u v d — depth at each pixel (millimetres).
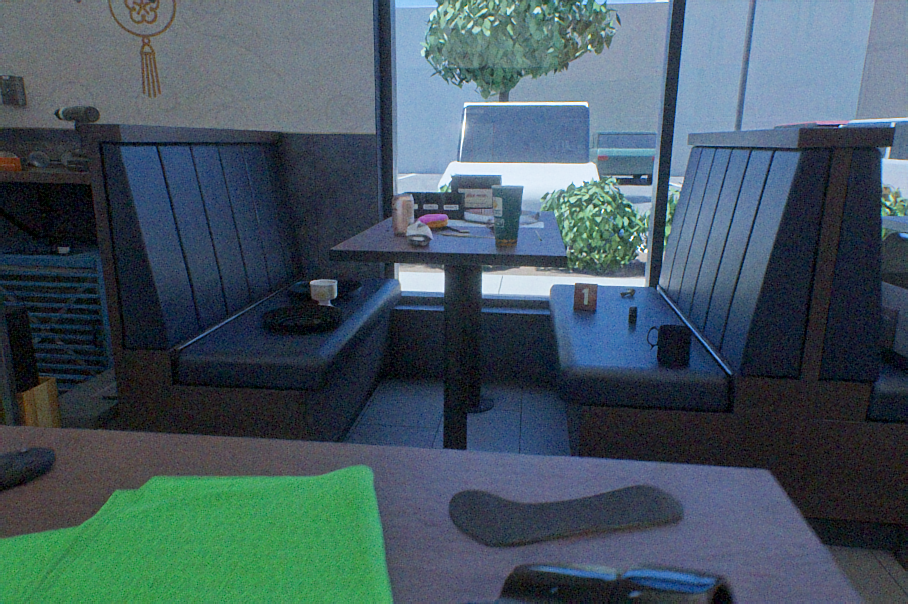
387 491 544
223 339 1974
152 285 1819
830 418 1683
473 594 423
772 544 479
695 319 2142
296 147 2826
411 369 3003
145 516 483
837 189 1555
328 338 1992
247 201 2447
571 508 514
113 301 1839
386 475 570
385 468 582
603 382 1730
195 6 2751
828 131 1525
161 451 612
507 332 2909
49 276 2561
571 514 506
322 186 2853
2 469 548
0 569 437
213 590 408
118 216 1780
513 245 1830
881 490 1711
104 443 629
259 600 400
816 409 1682
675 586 307
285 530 466
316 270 2945
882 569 1691
